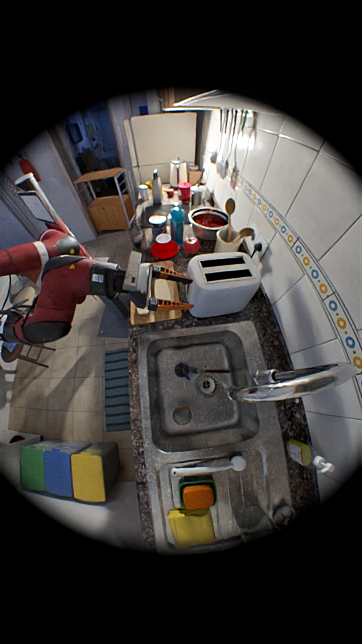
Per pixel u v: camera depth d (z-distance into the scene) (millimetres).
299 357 413
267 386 164
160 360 676
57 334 260
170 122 746
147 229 841
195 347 689
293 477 335
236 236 601
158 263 692
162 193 961
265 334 548
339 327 272
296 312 414
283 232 407
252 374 488
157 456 392
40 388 1283
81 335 1526
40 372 1355
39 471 710
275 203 405
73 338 1513
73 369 1372
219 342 683
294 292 412
